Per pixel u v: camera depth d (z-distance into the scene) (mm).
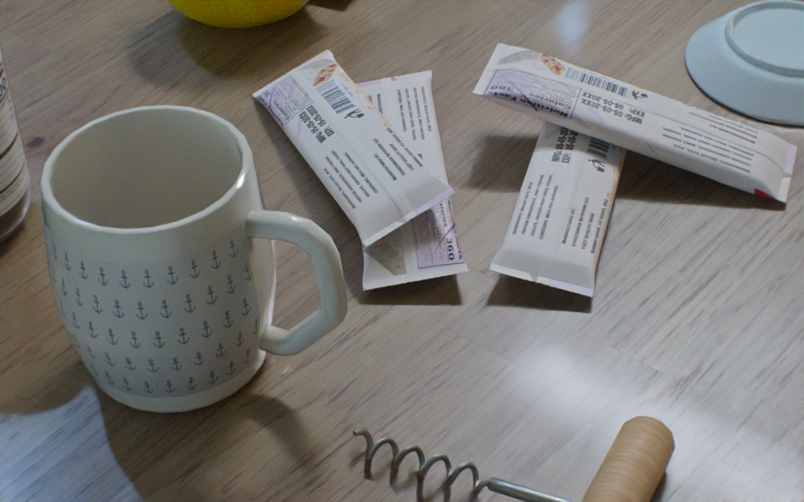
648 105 679
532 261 619
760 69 714
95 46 777
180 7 764
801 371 583
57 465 556
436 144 678
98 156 569
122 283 521
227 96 737
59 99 740
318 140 676
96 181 576
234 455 558
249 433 566
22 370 595
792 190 670
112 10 804
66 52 773
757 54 724
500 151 697
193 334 538
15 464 556
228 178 578
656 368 587
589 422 566
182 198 598
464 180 681
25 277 638
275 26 786
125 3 809
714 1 795
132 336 534
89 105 735
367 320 612
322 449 559
